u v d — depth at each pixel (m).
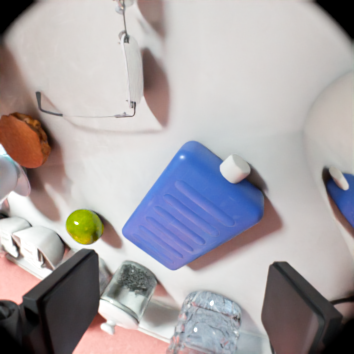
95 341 0.371
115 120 0.196
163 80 0.157
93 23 0.149
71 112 0.211
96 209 0.300
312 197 0.164
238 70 0.134
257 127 0.151
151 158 0.206
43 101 0.218
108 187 0.259
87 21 0.150
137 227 0.225
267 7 0.106
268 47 0.119
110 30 0.148
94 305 0.081
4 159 0.285
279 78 0.127
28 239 0.368
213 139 0.170
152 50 0.147
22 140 0.230
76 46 0.166
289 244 0.202
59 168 0.278
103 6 0.139
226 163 0.153
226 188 0.153
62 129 0.231
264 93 0.136
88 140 0.225
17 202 0.418
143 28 0.140
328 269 0.200
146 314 0.401
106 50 0.159
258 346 0.331
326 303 0.051
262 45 0.120
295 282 0.064
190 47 0.137
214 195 0.159
